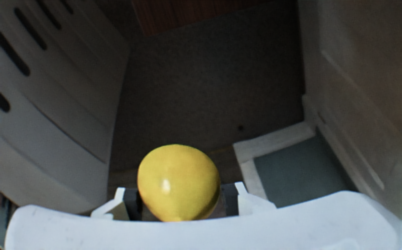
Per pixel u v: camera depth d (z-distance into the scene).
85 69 0.762
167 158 0.150
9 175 0.344
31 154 0.366
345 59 1.035
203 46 1.334
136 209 0.125
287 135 1.715
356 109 1.014
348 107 1.113
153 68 1.308
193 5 0.318
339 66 1.108
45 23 0.654
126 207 0.123
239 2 0.333
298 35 1.464
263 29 1.386
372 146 0.953
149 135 1.495
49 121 0.484
